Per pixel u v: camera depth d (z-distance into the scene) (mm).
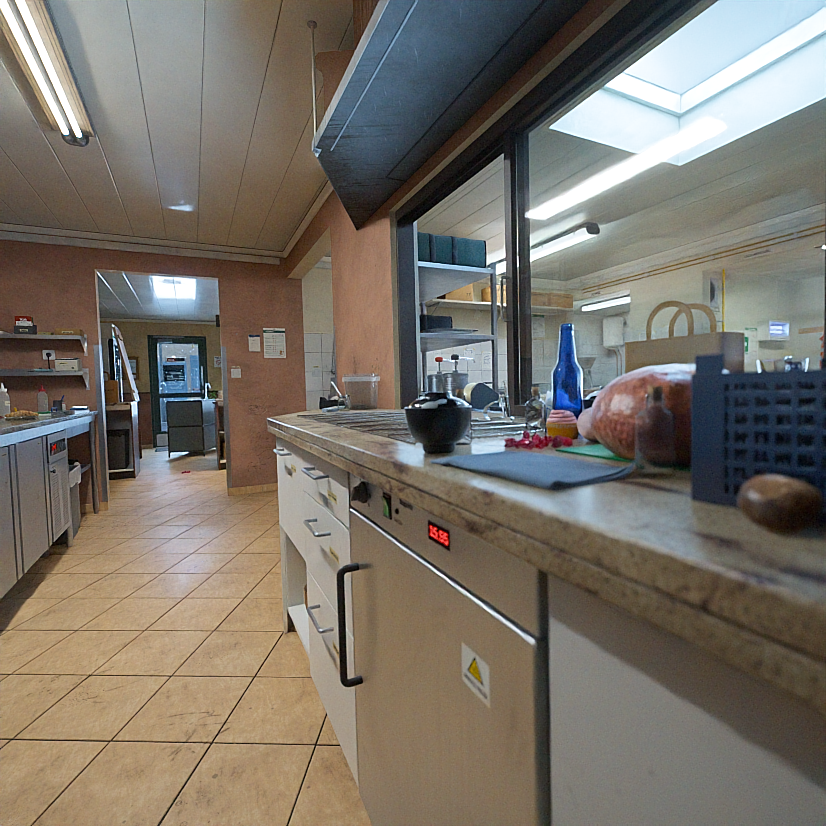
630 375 613
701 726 308
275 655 1756
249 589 2348
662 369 588
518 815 489
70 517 3041
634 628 352
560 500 419
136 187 3096
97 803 1138
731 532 319
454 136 1699
